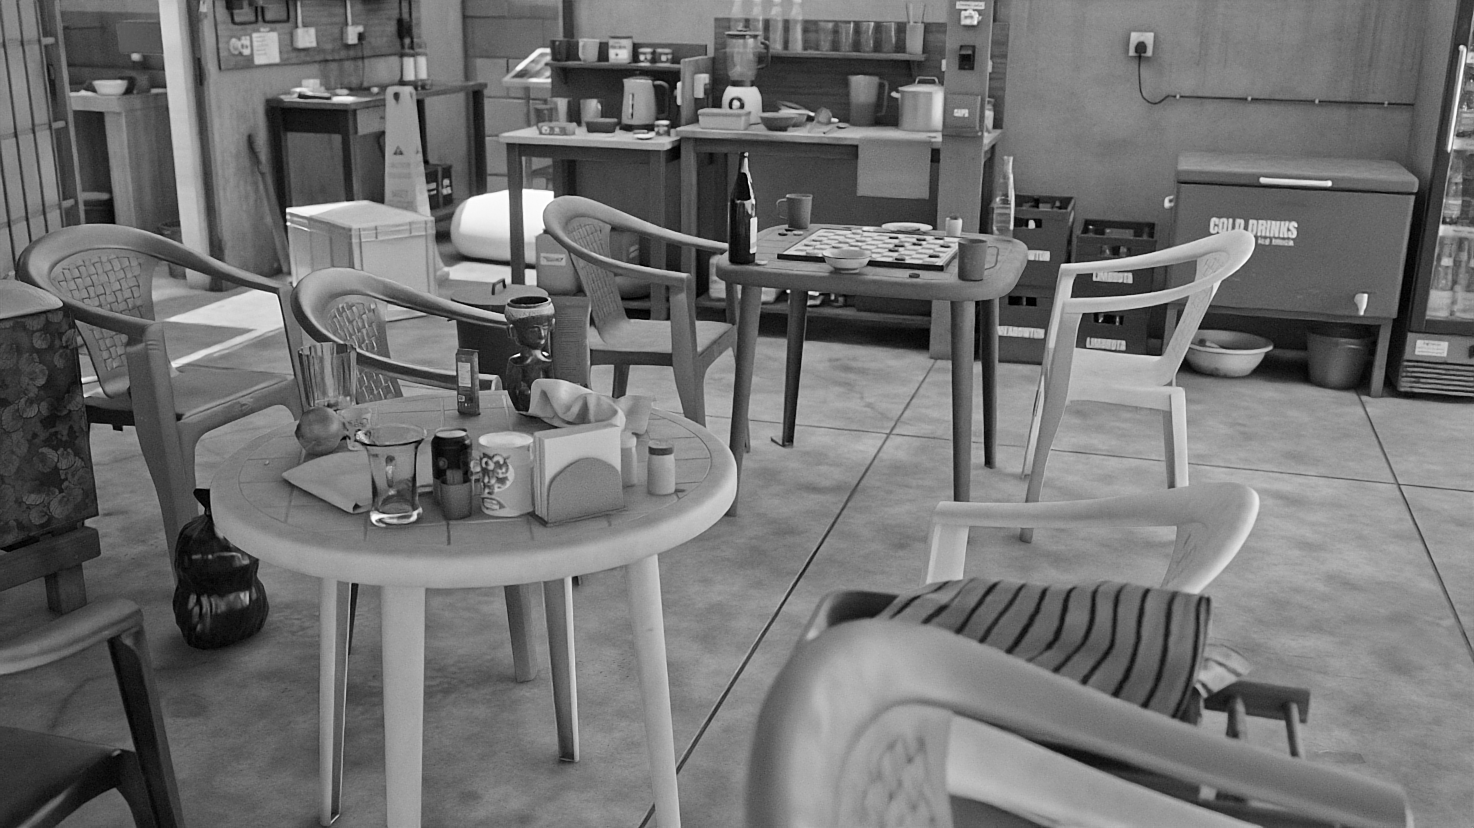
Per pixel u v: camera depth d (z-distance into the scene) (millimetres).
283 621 3333
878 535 3895
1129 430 4835
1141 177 5904
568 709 2743
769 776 924
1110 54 5805
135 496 4107
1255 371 5590
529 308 2414
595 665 3142
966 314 3699
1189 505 2027
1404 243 5067
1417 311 5102
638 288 6064
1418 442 4751
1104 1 5756
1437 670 3172
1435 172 4961
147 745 1964
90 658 3142
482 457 2012
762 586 3560
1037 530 3946
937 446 4643
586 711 2945
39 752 1948
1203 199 5214
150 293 3789
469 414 2489
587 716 2926
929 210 6187
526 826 2546
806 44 6042
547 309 2431
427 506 2058
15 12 5348
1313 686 3092
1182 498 2054
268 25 6831
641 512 2050
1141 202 5931
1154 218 5934
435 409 2514
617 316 4358
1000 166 6051
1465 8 4798
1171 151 5843
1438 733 2905
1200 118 5777
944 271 3758
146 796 1999
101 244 3696
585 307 2488
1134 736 1215
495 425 2430
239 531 1998
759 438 4698
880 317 5801
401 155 6759
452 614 3381
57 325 3194
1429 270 5054
